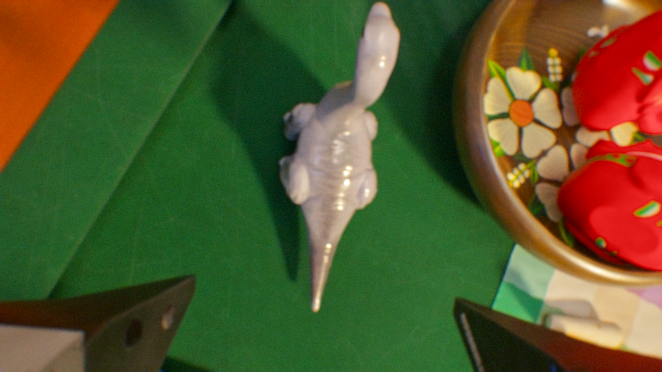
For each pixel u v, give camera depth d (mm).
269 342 252
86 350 67
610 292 292
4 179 203
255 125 269
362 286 266
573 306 286
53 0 219
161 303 99
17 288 198
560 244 227
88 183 210
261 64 275
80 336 65
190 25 230
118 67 219
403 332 266
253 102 271
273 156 268
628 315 292
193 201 256
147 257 247
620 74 246
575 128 294
